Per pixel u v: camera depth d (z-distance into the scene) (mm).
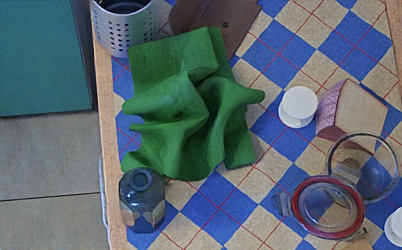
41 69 1942
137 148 1248
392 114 1263
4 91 2035
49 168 2196
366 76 1279
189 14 1286
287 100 1231
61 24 1758
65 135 2219
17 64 1909
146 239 1212
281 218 1221
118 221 1222
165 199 1228
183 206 1225
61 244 2143
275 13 1305
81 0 2108
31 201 2172
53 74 1972
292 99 1231
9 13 1700
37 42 1821
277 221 1219
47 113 2235
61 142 2214
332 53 1287
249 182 1233
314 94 1232
